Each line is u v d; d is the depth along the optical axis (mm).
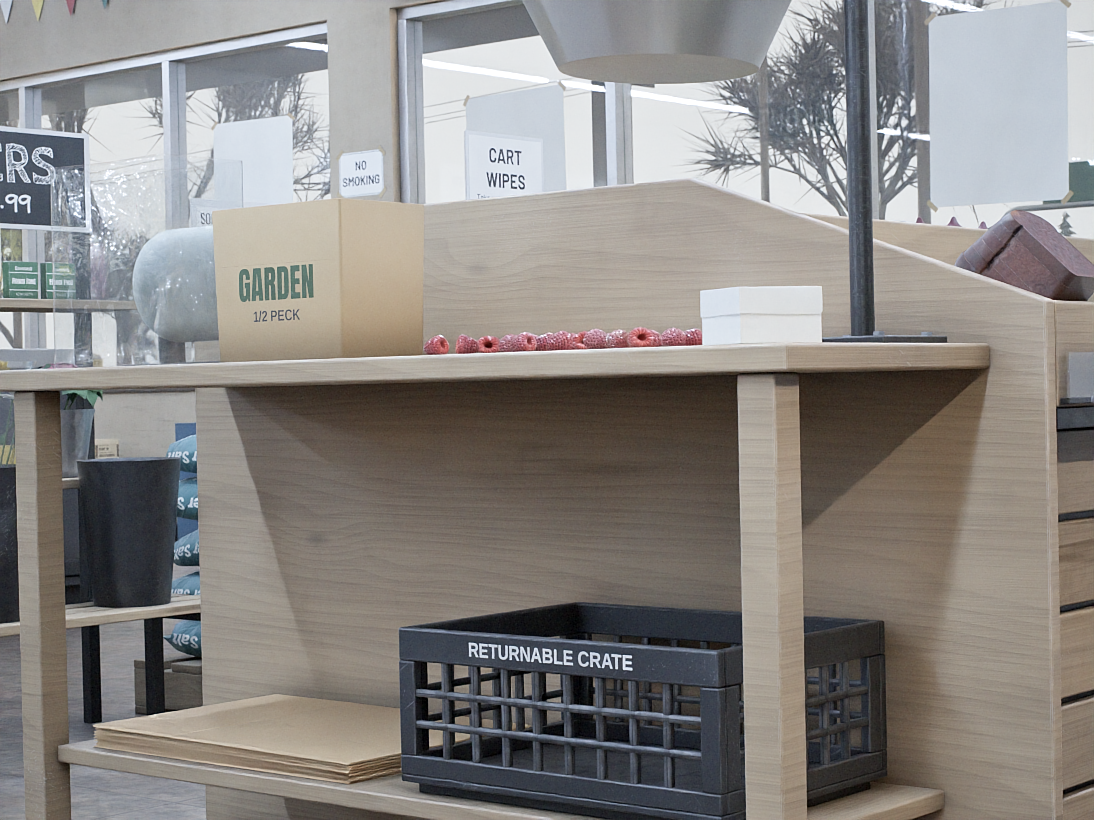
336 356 2268
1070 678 2194
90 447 4798
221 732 2439
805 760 1875
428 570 2589
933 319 2138
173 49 10647
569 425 2443
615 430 2400
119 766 2457
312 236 2282
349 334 2269
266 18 10145
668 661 1967
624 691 2357
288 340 2312
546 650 2060
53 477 2532
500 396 2509
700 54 2144
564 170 9128
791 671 1860
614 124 8883
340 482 2683
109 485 4346
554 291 2453
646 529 2376
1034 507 2072
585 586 2433
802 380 2239
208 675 2852
